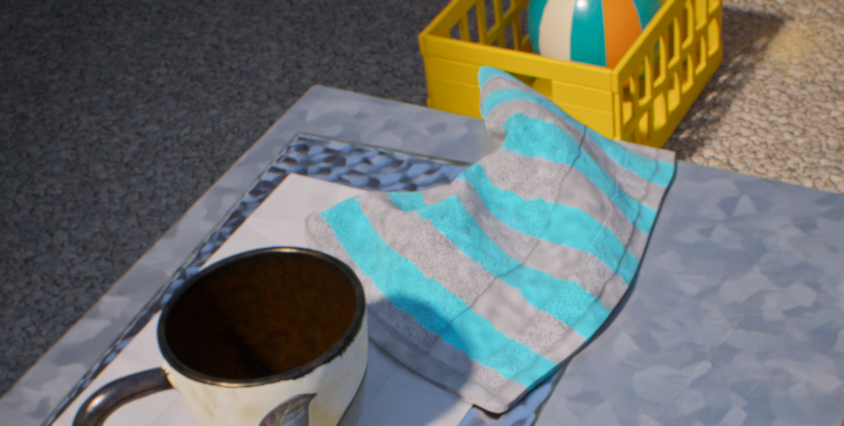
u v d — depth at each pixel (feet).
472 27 8.437
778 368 2.731
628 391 2.722
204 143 7.843
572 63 6.726
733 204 3.083
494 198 3.025
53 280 7.131
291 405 2.421
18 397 2.851
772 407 2.663
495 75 3.258
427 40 6.997
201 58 8.449
